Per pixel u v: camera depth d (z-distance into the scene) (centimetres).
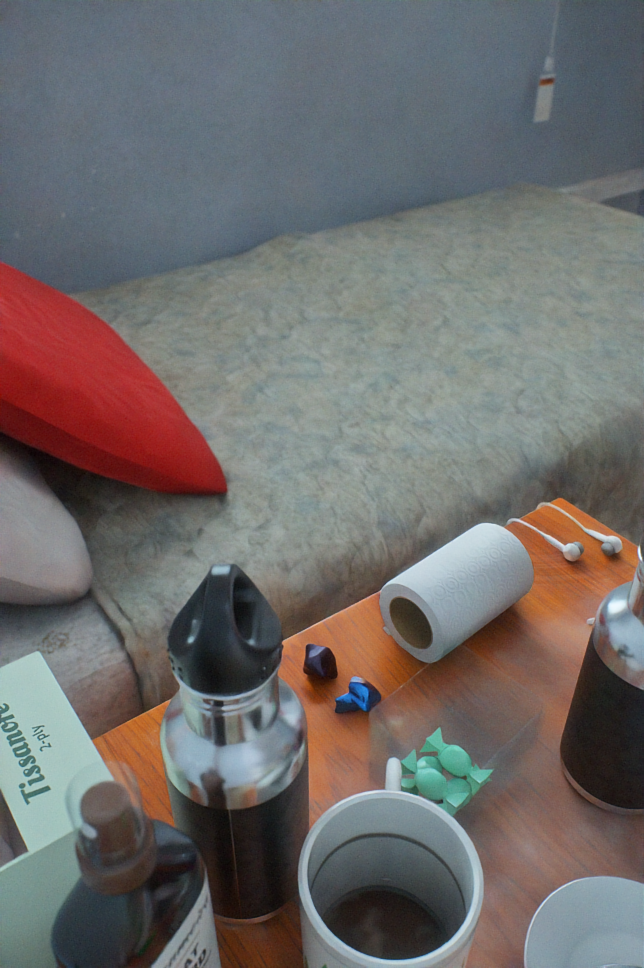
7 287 105.7
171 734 37.3
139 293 170.2
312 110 193.3
